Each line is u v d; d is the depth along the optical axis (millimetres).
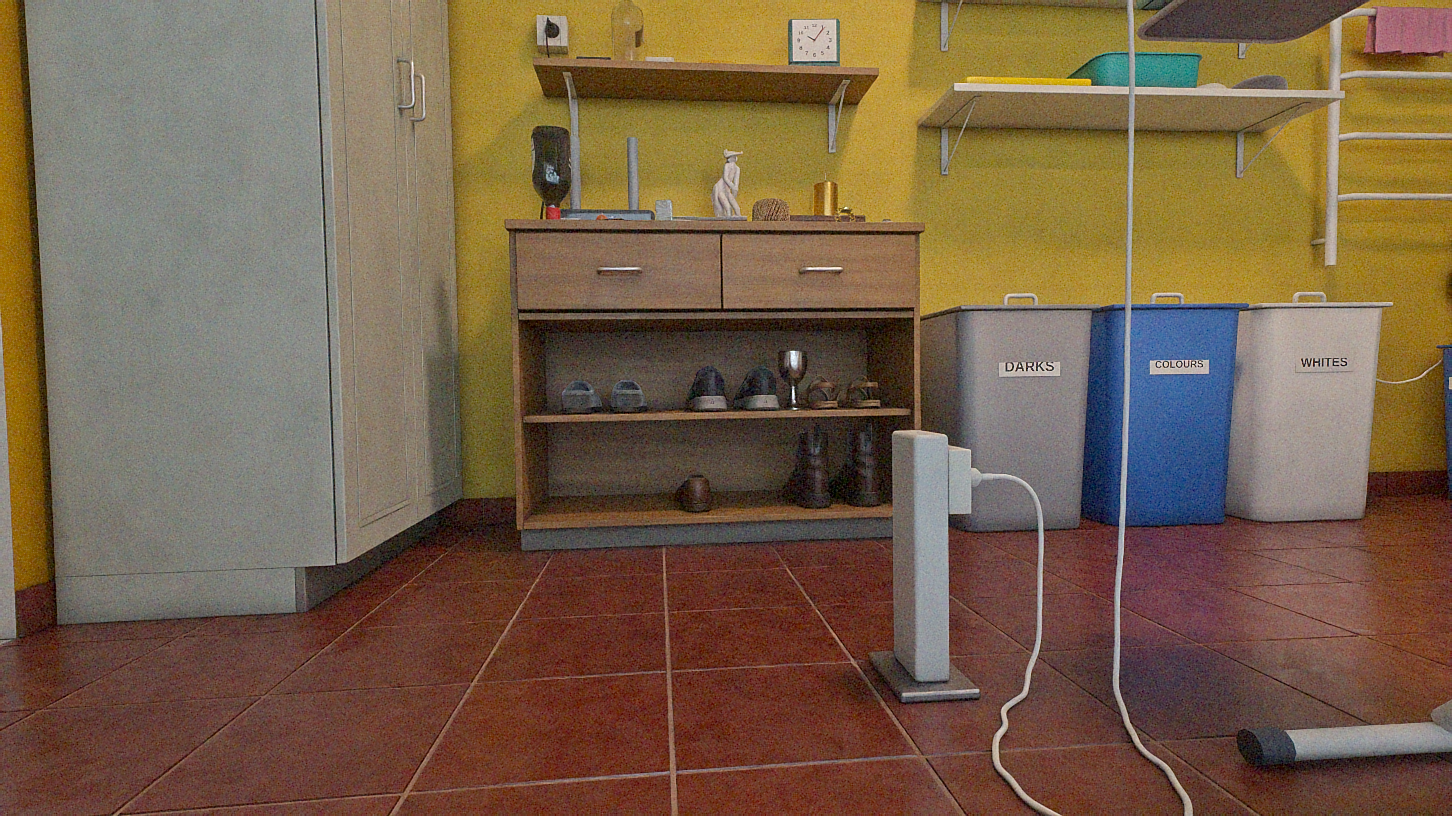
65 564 1218
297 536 1254
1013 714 833
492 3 2003
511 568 1540
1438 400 2338
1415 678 924
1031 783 691
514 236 1630
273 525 1249
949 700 872
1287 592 1293
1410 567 1452
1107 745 764
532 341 1820
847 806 657
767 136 2092
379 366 1429
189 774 735
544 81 1924
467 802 674
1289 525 1873
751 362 2089
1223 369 1867
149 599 1233
